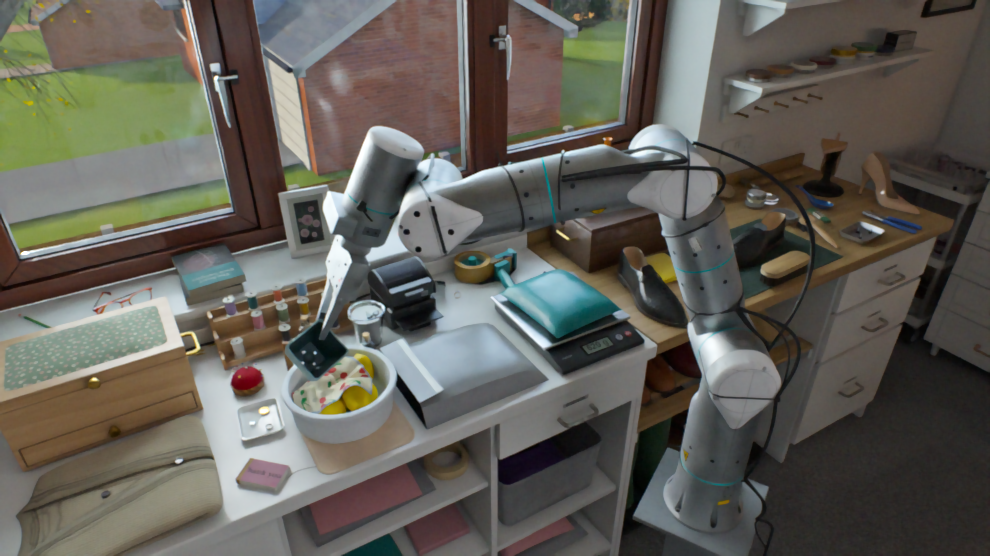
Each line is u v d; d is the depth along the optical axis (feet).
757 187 7.744
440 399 4.540
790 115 7.972
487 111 6.629
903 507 7.451
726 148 7.603
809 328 7.131
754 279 6.076
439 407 4.533
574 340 5.165
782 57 7.428
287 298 5.426
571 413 5.214
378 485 5.157
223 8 5.033
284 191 5.953
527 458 6.184
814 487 7.711
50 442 4.224
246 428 4.537
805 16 7.314
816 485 7.736
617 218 6.173
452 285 6.089
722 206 3.560
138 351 4.353
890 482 7.757
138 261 5.562
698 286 3.723
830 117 8.402
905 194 10.318
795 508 7.462
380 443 4.395
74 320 5.085
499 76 6.561
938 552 6.955
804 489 7.689
